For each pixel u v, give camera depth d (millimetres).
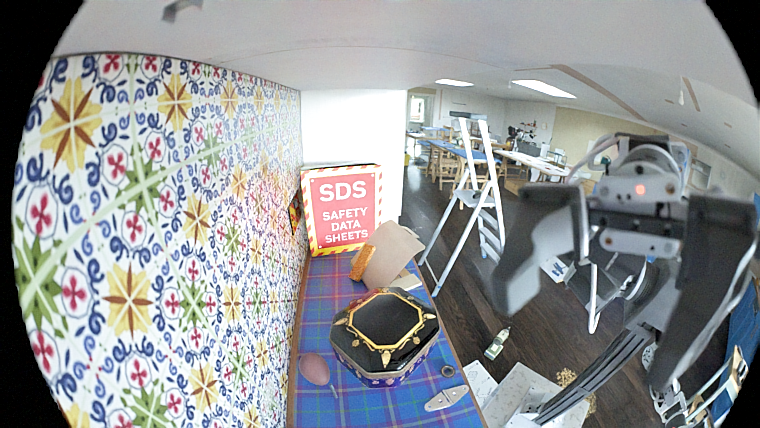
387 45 203
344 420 329
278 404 303
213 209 222
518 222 115
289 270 556
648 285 266
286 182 572
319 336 506
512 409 646
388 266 649
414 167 5705
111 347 51
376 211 800
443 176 4594
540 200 121
